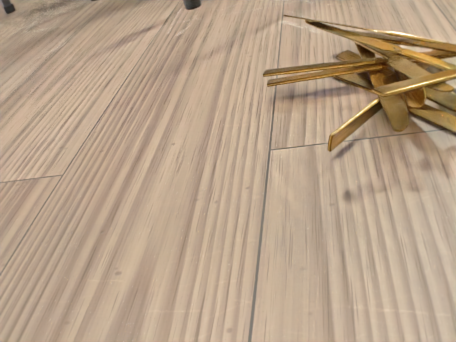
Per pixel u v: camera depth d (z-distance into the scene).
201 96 0.455
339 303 0.229
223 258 0.273
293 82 0.393
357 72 0.377
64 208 0.355
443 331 0.202
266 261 0.263
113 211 0.337
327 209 0.286
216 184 0.334
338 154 0.328
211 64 0.514
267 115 0.395
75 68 0.620
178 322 0.243
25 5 1.135
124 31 0.705
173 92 0.478
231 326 0.233
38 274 0.300
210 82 0.476
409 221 0.261
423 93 0.306
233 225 0.294
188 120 0.421
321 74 0.386
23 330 0.262
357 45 0.442
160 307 0.254
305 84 0.424
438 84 0.291
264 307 0.238
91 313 0.262
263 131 0.376
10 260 0.318
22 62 0.713
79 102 0.519
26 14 1.032
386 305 0.221
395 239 0.253
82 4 0.953
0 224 0.358
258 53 0.508
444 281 0.223
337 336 0.214
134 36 0.671
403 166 0.300
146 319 0.250
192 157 0.370
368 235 0.260
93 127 0.458
